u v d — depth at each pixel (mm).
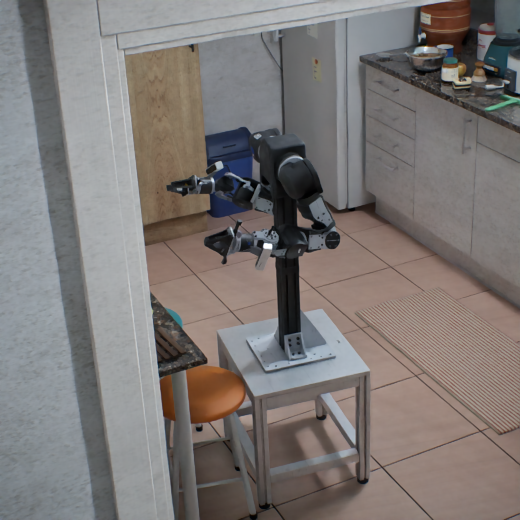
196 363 2970
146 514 1188
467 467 3668
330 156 5526
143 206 5218
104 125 977
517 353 4303
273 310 4730
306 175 3049
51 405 1088
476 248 4737
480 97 4541
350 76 5290
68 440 1115
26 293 1023
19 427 1081
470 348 4360
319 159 5652
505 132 4338
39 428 1092
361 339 4472
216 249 3018
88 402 1107
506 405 3983
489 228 4608
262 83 5824
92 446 1132
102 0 928
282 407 4043
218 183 3440
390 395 4086
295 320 3470
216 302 4819
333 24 5155
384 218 5572
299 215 5655
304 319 3469
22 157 966
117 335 1075
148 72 4946
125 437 1132
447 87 4686
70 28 925
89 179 991
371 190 5498
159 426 1162
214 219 5655
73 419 1107
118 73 968
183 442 3130
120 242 1034
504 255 4554
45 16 920
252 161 5613
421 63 4834
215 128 5801
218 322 4653
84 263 1025
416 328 4520
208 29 991
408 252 5201
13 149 959
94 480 1152
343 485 3609
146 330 1095
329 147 5511
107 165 994
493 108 4372
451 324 4542
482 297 4758
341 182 5528
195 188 3358
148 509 1187
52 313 1045
